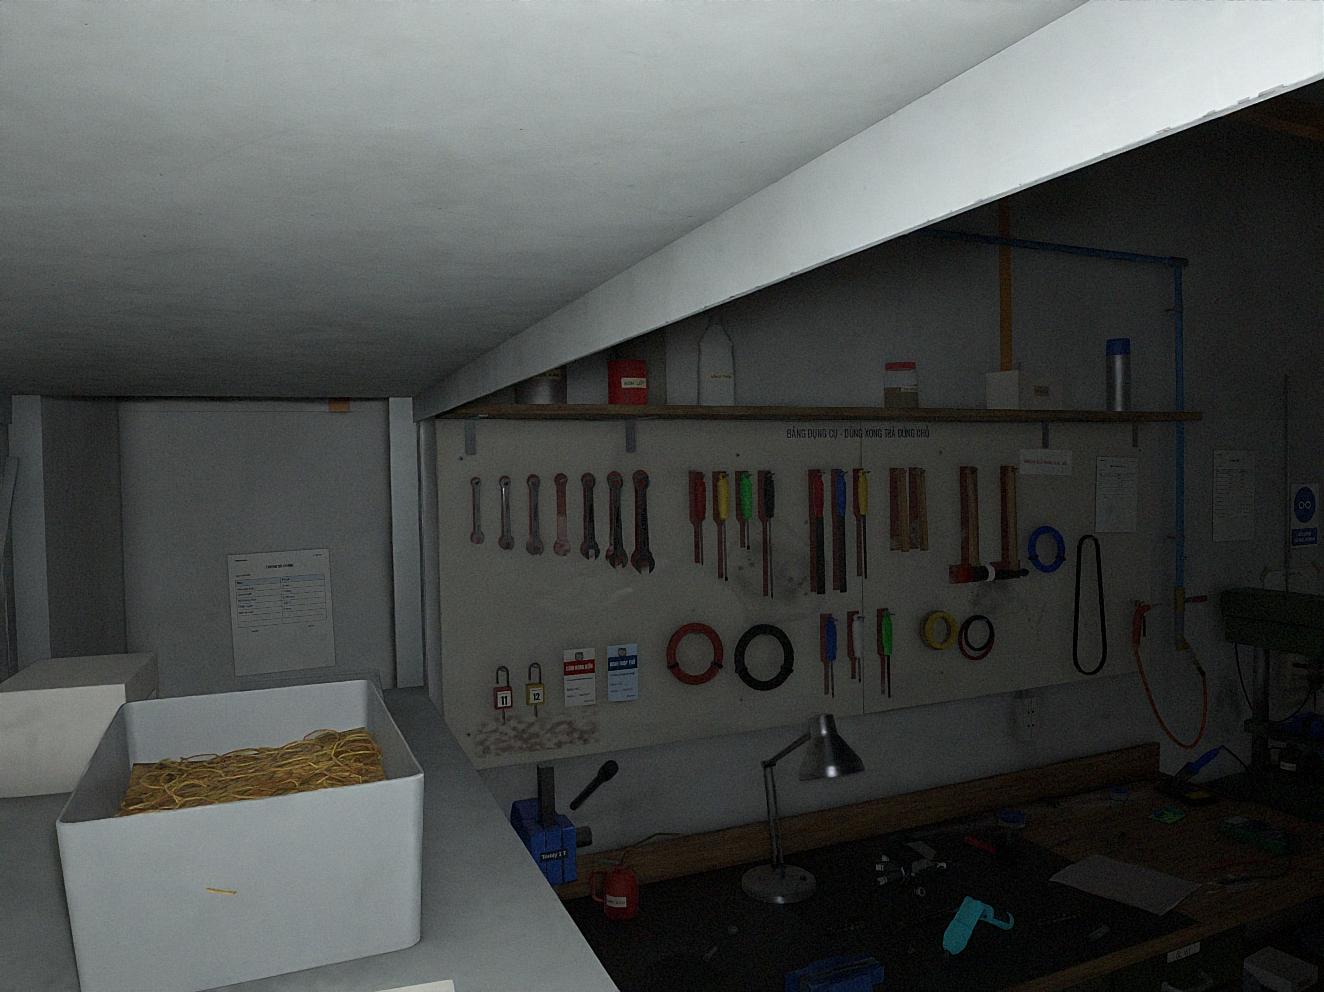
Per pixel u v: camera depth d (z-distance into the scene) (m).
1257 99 0.142
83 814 0.484
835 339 2.289
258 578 1.782
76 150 0.240
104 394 0.969
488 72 0.201
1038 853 2.192
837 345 2.291
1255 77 0.141
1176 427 2.720
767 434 2.183
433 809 0.710
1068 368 2.597
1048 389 2.343
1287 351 2.989
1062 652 2.569
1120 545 2.650
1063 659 2.571
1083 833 2.301
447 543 1.896
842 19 0.179
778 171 0.275
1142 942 1.762
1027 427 2.499
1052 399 2.356
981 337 2.470
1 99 0.204
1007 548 2.480
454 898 0.560
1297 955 2.851
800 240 0.272
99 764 0.543
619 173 0.275
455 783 0.770
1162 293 2.744
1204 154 2.812
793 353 2.243
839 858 2.201
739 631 2.165
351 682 0.725
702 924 1.893
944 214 0.213
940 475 2.386
